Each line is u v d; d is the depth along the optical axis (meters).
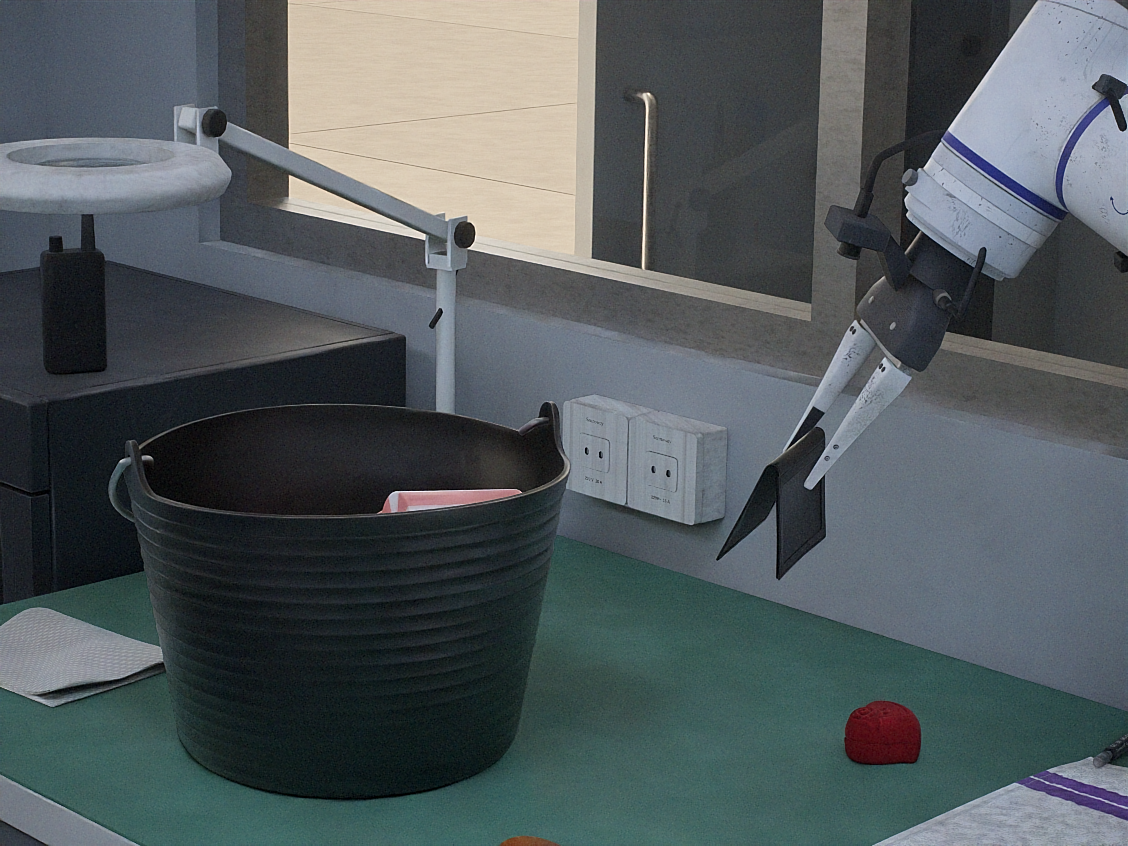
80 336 2.504
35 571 2.442
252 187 2.988
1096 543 2.188
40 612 2.309
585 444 2.545
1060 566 2.218
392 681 1.917
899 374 1.830
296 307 2.826
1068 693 2.204
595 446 2.536
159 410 2.505
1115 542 2.174
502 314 2.665
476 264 2.727
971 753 2.068
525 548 1.950
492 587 1.933
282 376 2.601
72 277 2.488
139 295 2.874
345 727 1.925
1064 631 2.225
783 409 2.414
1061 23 1.776
